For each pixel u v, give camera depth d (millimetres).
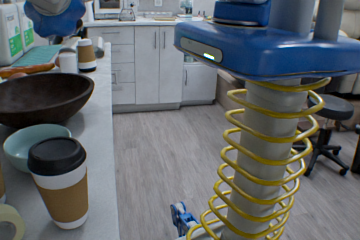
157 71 2606
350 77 2305
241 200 890
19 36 1068
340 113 1737
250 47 427
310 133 690
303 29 613
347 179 1879
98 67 972
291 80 666
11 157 367
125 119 2637
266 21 558
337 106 1784
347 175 1924
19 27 1067
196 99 2931
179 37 605
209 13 3035
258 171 794
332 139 2431
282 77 459
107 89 767
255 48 425
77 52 981
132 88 2622
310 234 1422
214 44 492
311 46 466
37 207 346
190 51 572
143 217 1521
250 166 820
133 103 2694
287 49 437
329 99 1897
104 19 2534
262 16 547
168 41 2501
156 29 2426
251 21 565
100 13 2438
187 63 2763
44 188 276
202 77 2834
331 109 1749
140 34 2413
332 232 1429
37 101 629
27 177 401
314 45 471
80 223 320
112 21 2368
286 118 639
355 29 2724
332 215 1552
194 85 2853
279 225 839
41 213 337
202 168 1974
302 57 459
